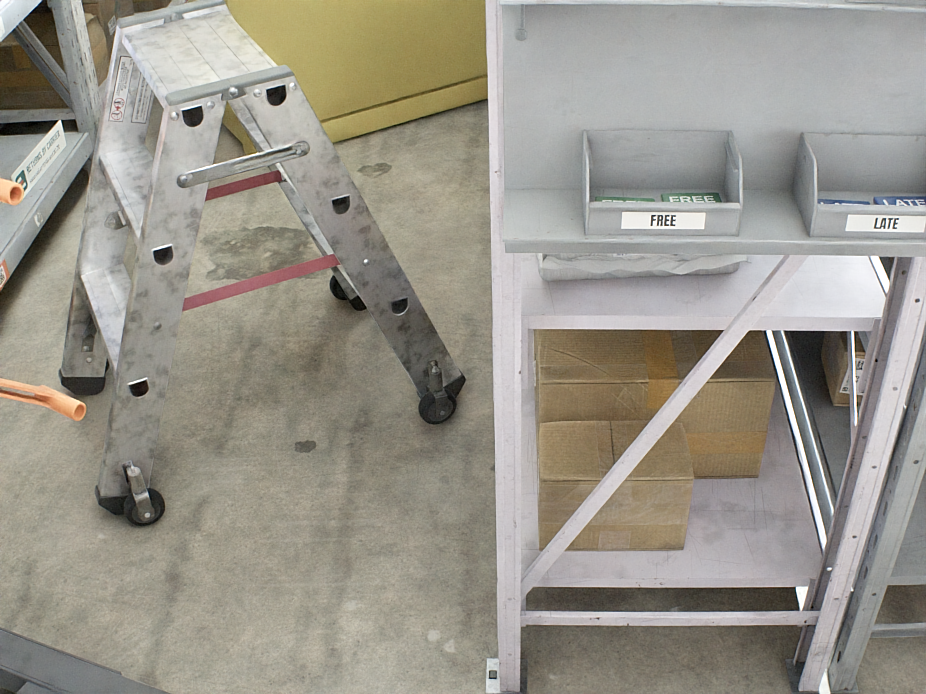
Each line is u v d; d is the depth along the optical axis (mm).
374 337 2430
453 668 1730
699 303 1340
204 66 1772
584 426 1647
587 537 1632
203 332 2468
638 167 1122
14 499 2058
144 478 1987
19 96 2987
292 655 1759
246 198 2943
